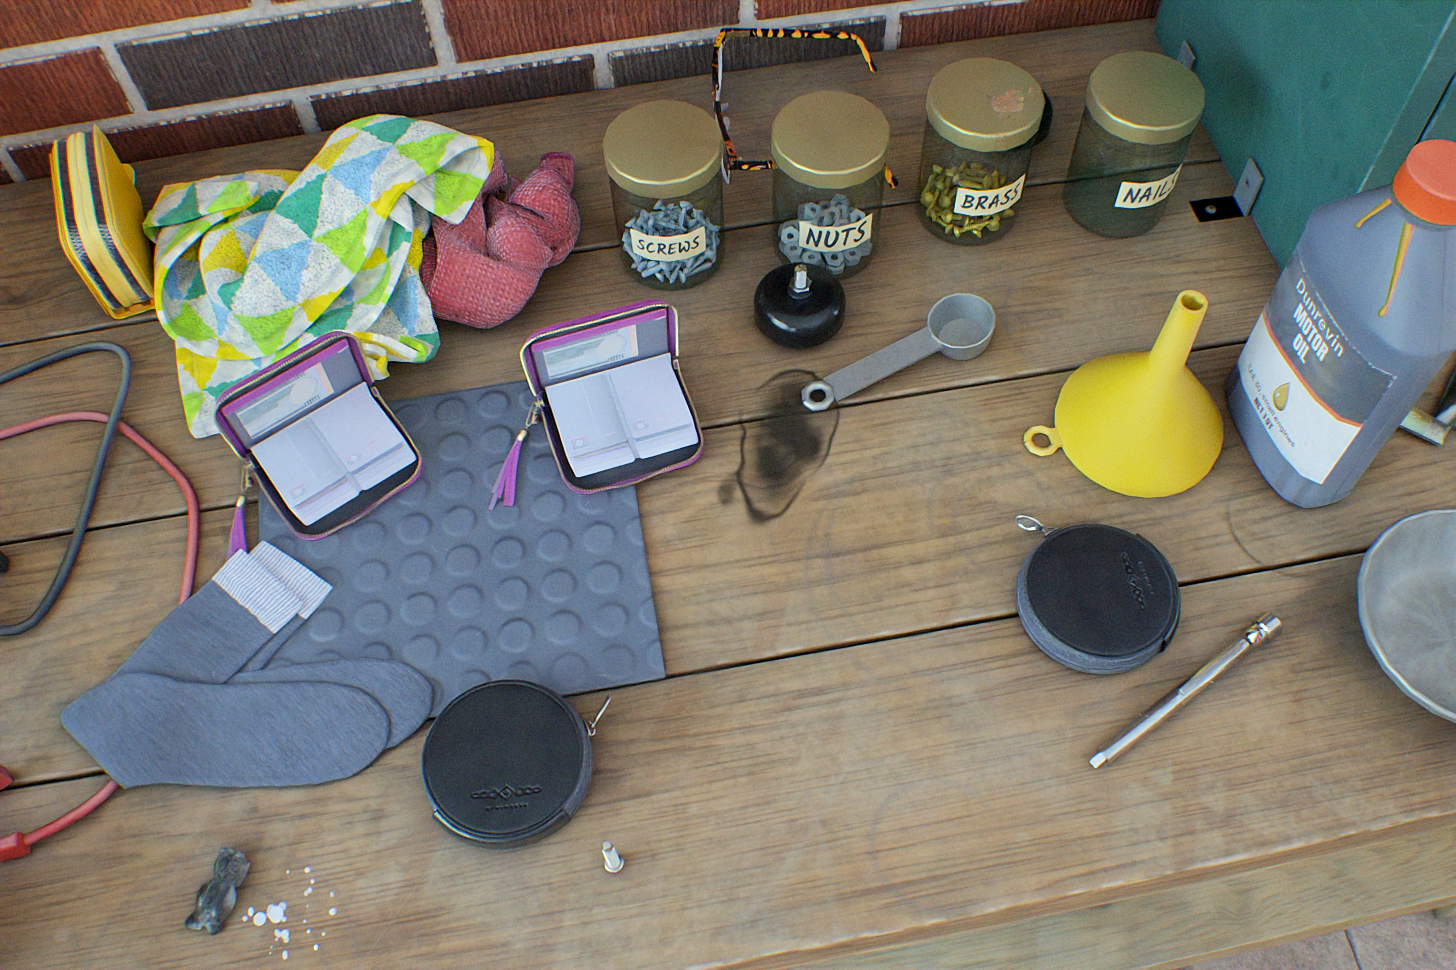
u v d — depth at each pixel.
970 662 0.683
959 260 0.828
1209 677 0.662
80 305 0.826
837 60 0.930
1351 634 0.685
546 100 0.915
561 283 0.825
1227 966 1.425
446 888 0.626
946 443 0.755
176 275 0.823
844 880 0.624
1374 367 0.613
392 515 0.733
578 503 0.735
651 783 0.652
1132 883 0.622
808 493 0.739
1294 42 0.751
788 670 0.683
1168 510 0.728
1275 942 1.299
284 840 0.639
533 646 0.689
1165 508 0.729
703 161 0.739
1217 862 0.624
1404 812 0.634
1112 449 0.724
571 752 0.639
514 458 0.748
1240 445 0.750
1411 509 0.725
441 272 0.772
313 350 0.709
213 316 0.796
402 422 0.767
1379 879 1.276
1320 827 0.631
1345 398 0.641
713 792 0.649
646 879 0.626
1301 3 0.736
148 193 0.877
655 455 0.748
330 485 0.718
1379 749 0.651
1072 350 0.789
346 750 0.657
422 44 0.859
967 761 0.654
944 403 0.770
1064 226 0.842
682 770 0.655
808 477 0.745
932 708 0.670
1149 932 1.257
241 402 0.700
